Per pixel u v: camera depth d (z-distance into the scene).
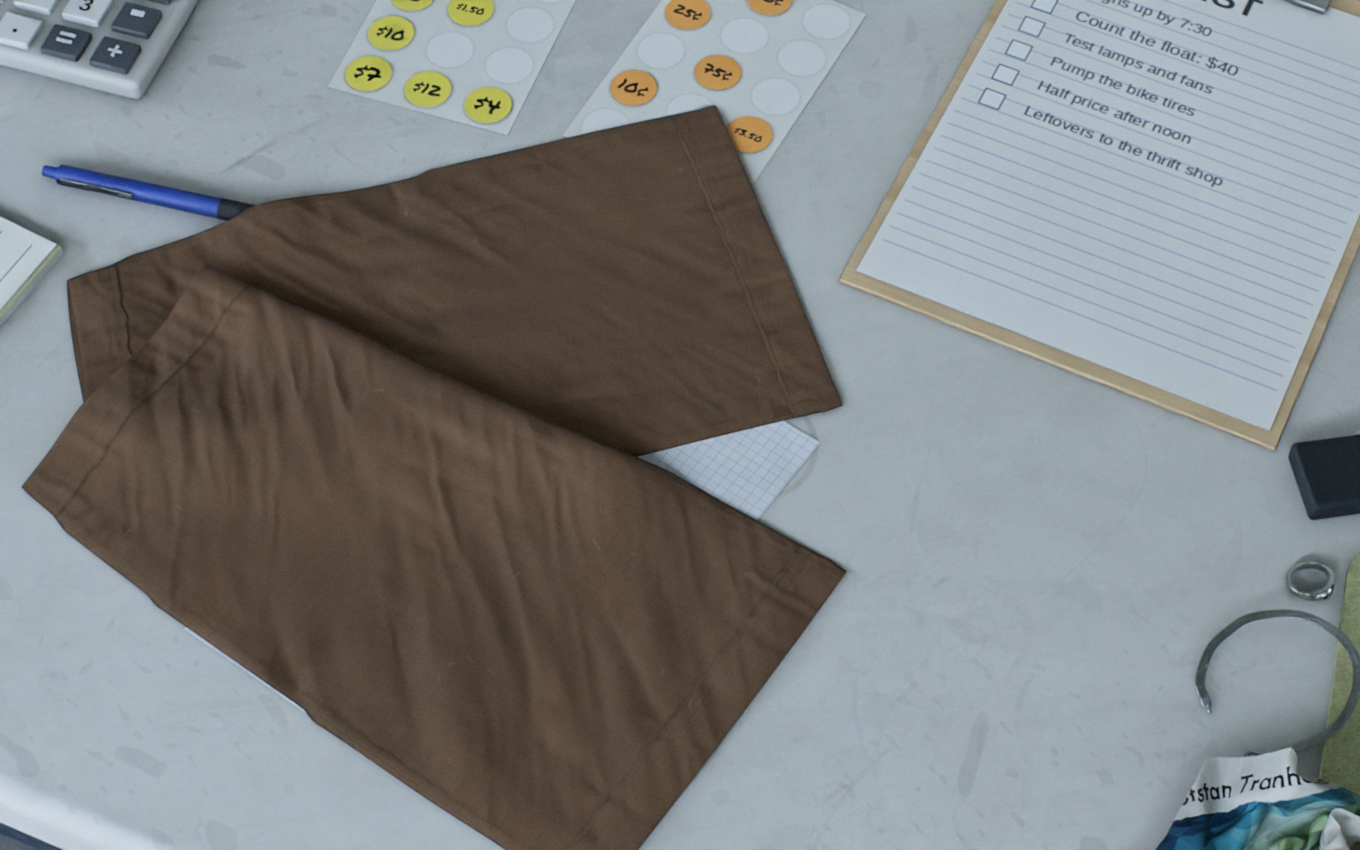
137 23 1.288
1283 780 1.028
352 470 1.144
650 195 1.246
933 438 1.167
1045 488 1.152
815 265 1.225
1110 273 1.218
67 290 1.212
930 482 1.153
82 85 1.284
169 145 1.267
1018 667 1.099
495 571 1.122
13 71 1.295
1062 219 1.237
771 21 1.316
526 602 1.112
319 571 1.121
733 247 1.228
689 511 1.138
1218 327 1.200
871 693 1.091
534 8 1.321
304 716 1.083
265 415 1.156
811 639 1.106
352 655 1.097
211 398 1.163
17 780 1.065
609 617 1.109
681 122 1.273
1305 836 1.047
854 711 1.086
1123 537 1.137
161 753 1.073
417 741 1.073
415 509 1.137
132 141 1.268
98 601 1.115
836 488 1.151
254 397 1.163
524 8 1.321
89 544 1.129
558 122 1.276
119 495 1.142
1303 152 1.263
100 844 1.056
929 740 1.078
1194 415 1.172
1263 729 1.082
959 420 1.173
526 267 1.219
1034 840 1.052
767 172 1.258
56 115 1.278
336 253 1.223
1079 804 1.061
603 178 1.252
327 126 1.274
